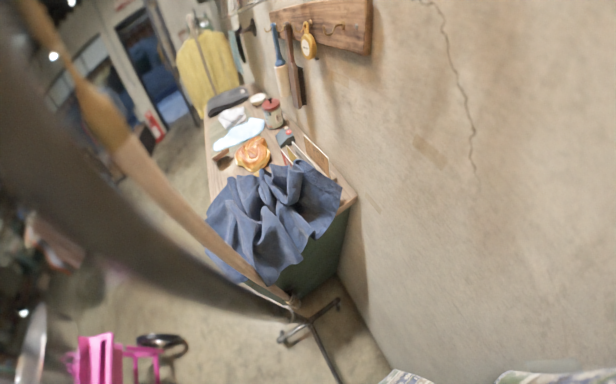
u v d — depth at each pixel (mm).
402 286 388
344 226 602
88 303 1012
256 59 842
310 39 295
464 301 195
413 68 172
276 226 371
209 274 84
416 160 232
